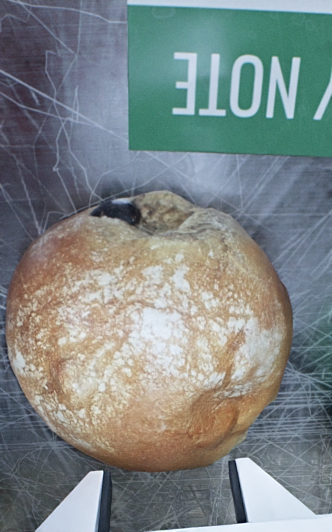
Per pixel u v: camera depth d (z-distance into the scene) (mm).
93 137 254
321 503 372
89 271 241
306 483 363
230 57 238
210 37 234
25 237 276
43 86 242
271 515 182
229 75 241
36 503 365
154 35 233
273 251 284
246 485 197
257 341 253
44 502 364
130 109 247
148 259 242
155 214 258
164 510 371
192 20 230
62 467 350
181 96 245
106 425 260
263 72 241
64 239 249
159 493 363
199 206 271
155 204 260
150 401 251
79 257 244
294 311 301
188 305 241
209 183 266
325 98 247
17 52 235
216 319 244
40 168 260
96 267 242
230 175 264
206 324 243
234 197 269
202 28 232
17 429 335
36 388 270
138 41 234
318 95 246
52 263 247
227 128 252
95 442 272
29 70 239
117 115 249
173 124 251
